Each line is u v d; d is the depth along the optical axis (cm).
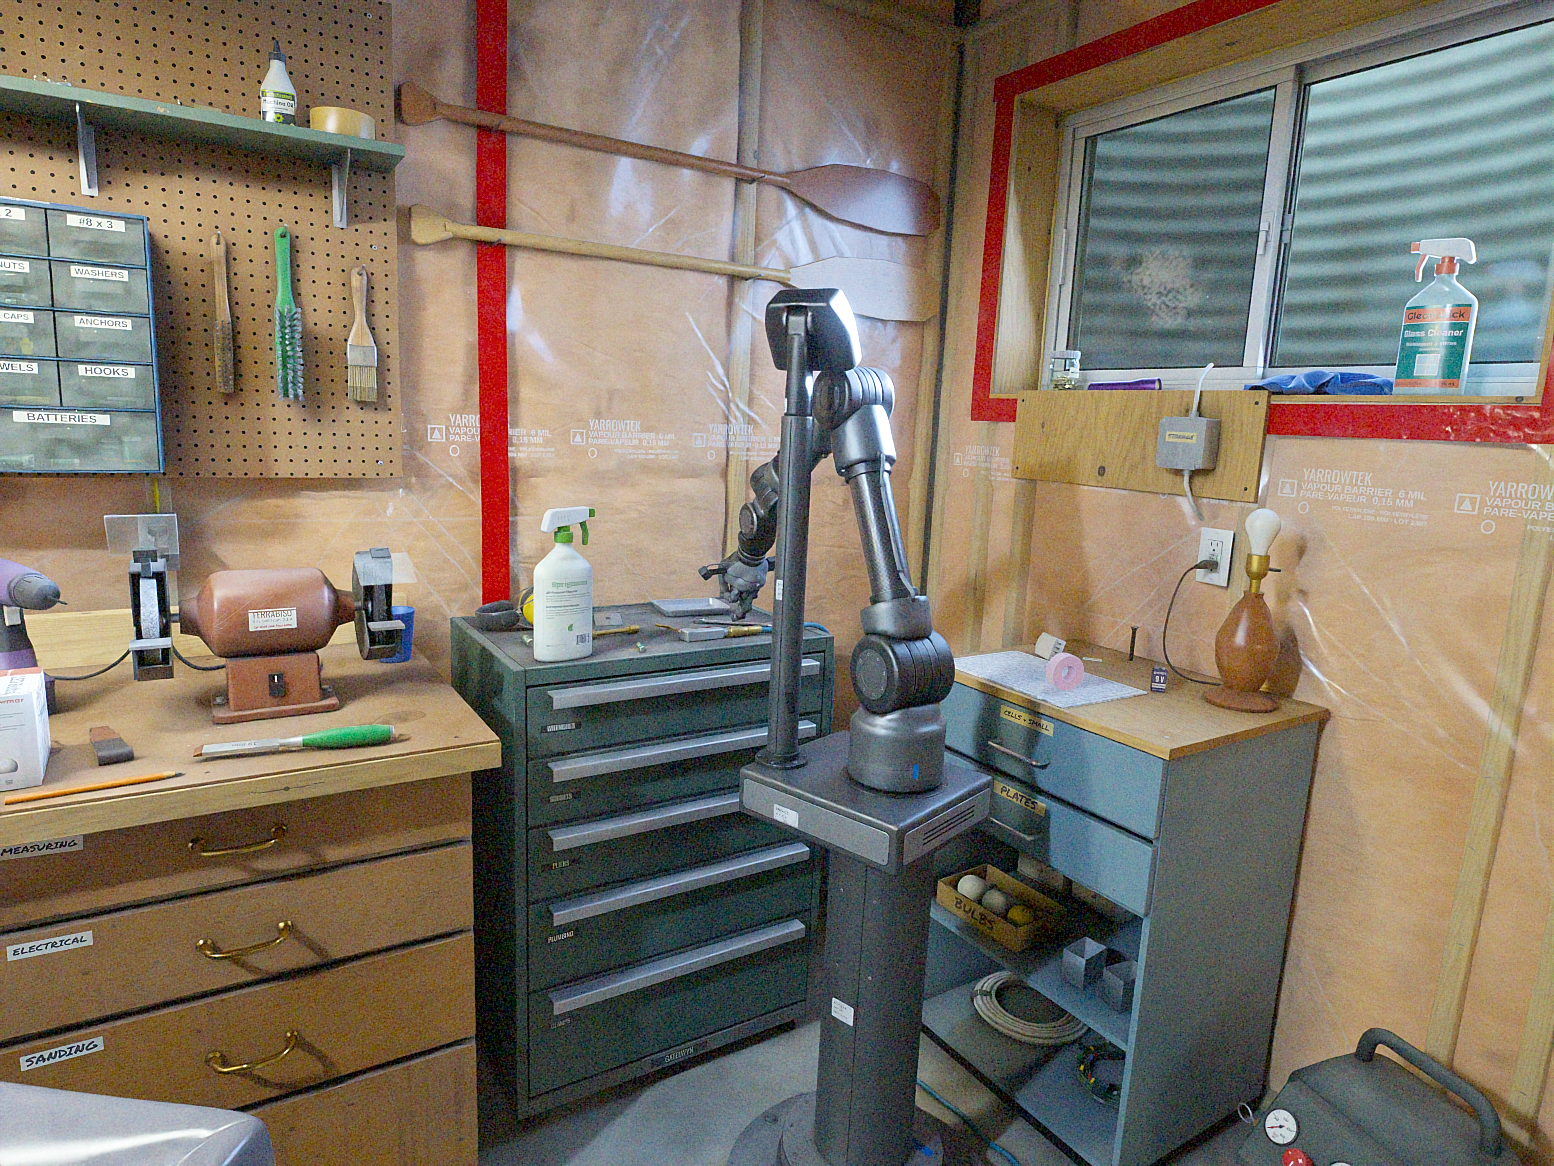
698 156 207.2
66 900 112.7
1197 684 185.8
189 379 161.9
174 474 163.1
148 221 155.0
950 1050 202.6
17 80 132.1
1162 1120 167.8
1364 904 170.7
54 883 111.8
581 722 165.6
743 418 227.7
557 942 170.5
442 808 136.2
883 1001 146.2
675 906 183.2
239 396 166.4
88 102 136.9
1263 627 167.4
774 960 199.5
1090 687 178.8
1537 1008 148.8
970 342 247.9
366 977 134.4
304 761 121.4
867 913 144.1
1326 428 171.8
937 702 146.0
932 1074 197.0
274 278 166.2
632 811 174.3
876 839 134.1
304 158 164.7
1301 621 177.5
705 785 182.2
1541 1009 148.4
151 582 128.6
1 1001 110.8
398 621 143.0
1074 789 163.8
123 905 117.8
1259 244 196.8
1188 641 200.4
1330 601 172.9
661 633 189.1
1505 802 153.6
